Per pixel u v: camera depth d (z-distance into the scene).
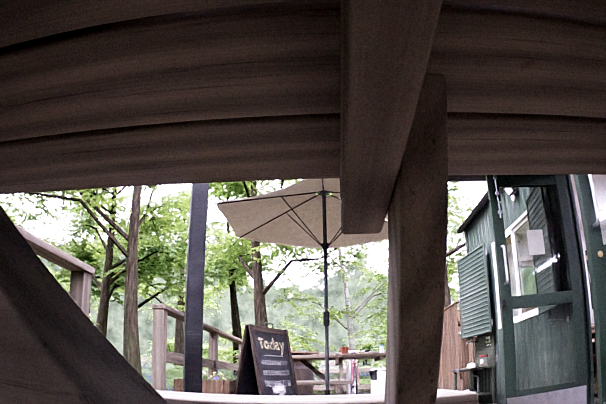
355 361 8.777
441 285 0.398
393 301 0.445
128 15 0.296
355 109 0.290
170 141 0.474
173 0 0.286
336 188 4.727
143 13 0.295
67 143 0.466
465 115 0.434
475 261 6.287
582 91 0.373
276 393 3.875
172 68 0.358
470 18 0.301
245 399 0.690
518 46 0.325
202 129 0.453
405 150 0.379
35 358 0.131
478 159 0.516
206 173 0.550
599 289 2.069
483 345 6.186
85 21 0.296
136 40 0.322
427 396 0.419
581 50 0.319
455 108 0.416
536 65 0.345
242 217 5.035
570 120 0.428
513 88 0.380
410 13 0.206
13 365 0.130
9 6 0.266
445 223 0.389
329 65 0.361
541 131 0.449
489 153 0.501
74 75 0.355
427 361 0.412
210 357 5.152
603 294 2.059
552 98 0.389
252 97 0.403
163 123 0.453
